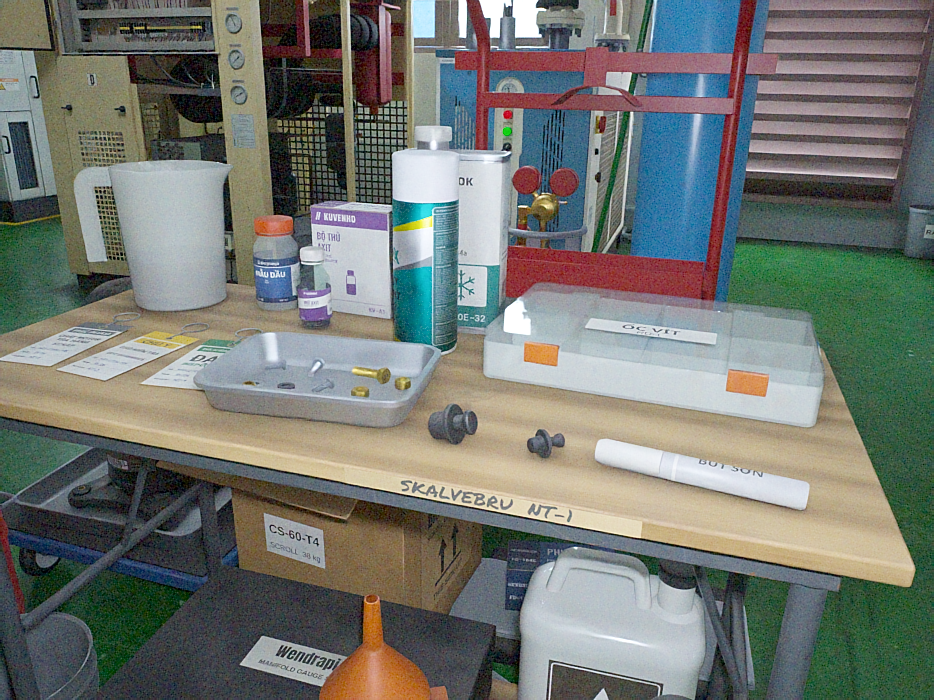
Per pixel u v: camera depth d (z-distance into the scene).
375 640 0.752
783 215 4.571
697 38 1.363
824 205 4.328
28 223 4.753
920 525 1.610
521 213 1.710
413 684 0.773
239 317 0.803
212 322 0.785
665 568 0.724
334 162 3.623
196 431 0.542
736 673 0.673
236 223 2.919
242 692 0.809
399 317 0.691
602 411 0.587
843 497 0.469
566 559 0.755
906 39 3.953
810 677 1.189
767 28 4.186
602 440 0.503
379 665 0.754
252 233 2.912
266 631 0.900
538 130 2.751
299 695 0.807
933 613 1.338
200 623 0.911
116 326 0.764
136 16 2.825
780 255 4.190
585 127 2.695
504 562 1.391
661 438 0.544
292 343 0.669
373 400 0.532
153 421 0.557
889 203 4.221
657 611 0.740
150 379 0.632
